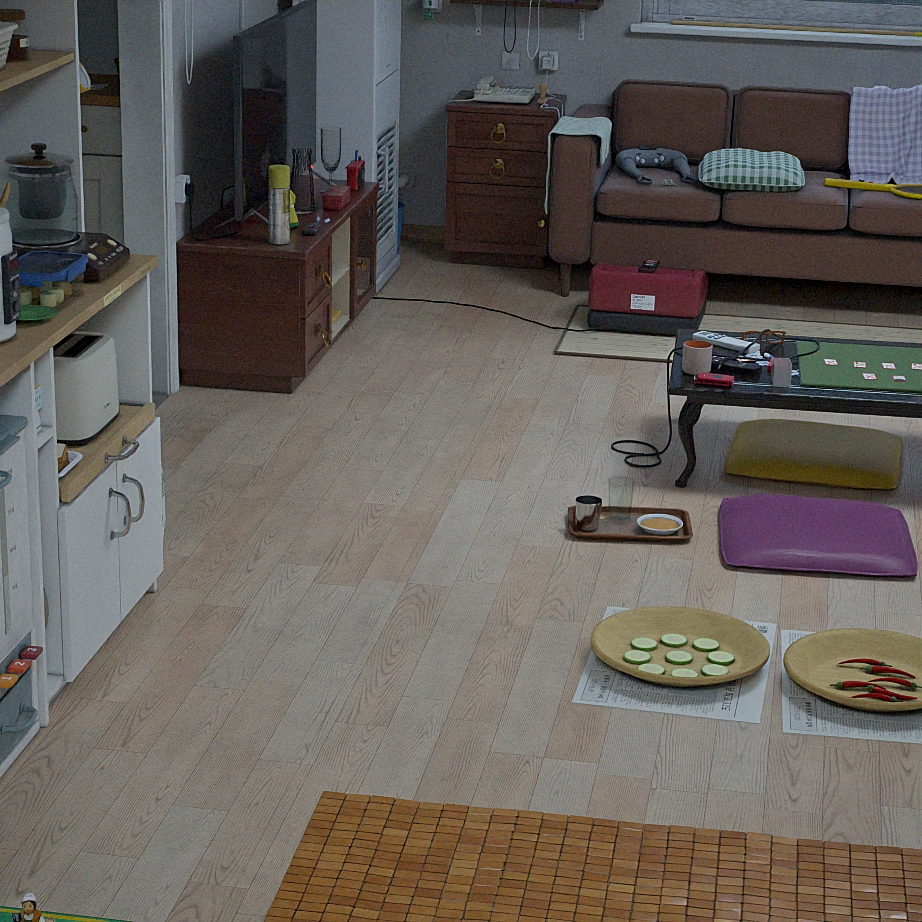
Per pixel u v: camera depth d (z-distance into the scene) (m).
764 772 4.265
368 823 4.016
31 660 4.265
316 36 7.200
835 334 7.336
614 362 6.977
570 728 4.429
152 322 6.445
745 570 5.284
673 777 4.234
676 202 7.496
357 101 7.463
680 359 5.963
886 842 4.008
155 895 3.762
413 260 8.220
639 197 7.515
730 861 3.919
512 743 4.357
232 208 6.909
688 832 4.015
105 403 4.689
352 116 7.484
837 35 7.930
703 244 7.559
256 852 3.913
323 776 4.200
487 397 6.580
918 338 7.315
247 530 5.456
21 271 4.333
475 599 5.066
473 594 5.094
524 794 4.151
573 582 5.182
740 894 3.807
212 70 6.718
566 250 7.632
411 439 6.178
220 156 6.888
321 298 6.645
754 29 8.029
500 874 3.850
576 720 4.465
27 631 4.229
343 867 3.860
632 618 4.885
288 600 5.031
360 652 4.762
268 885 3.804
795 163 7.562
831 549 5.297
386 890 3.787
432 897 3.770
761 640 4.763
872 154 7.774
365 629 4.883
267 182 6.707
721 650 4.807
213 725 4.400
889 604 5.102
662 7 8.168
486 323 7.388
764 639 4.758
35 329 4.198
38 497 4.214
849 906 3.777
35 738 4.324
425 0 8.094
